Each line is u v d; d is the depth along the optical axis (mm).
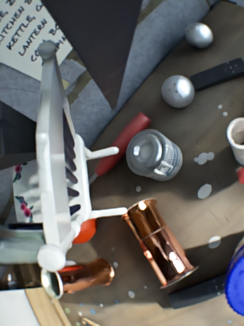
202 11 241
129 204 262
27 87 217
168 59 274
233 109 197
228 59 208
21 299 277
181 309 175
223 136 200
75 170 91
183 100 214
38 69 206
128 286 229
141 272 224
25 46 175
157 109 268
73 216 90
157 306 194
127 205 263
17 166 100
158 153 195
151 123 269
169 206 225
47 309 286
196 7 231
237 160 179
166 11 222
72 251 312
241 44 196
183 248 200
